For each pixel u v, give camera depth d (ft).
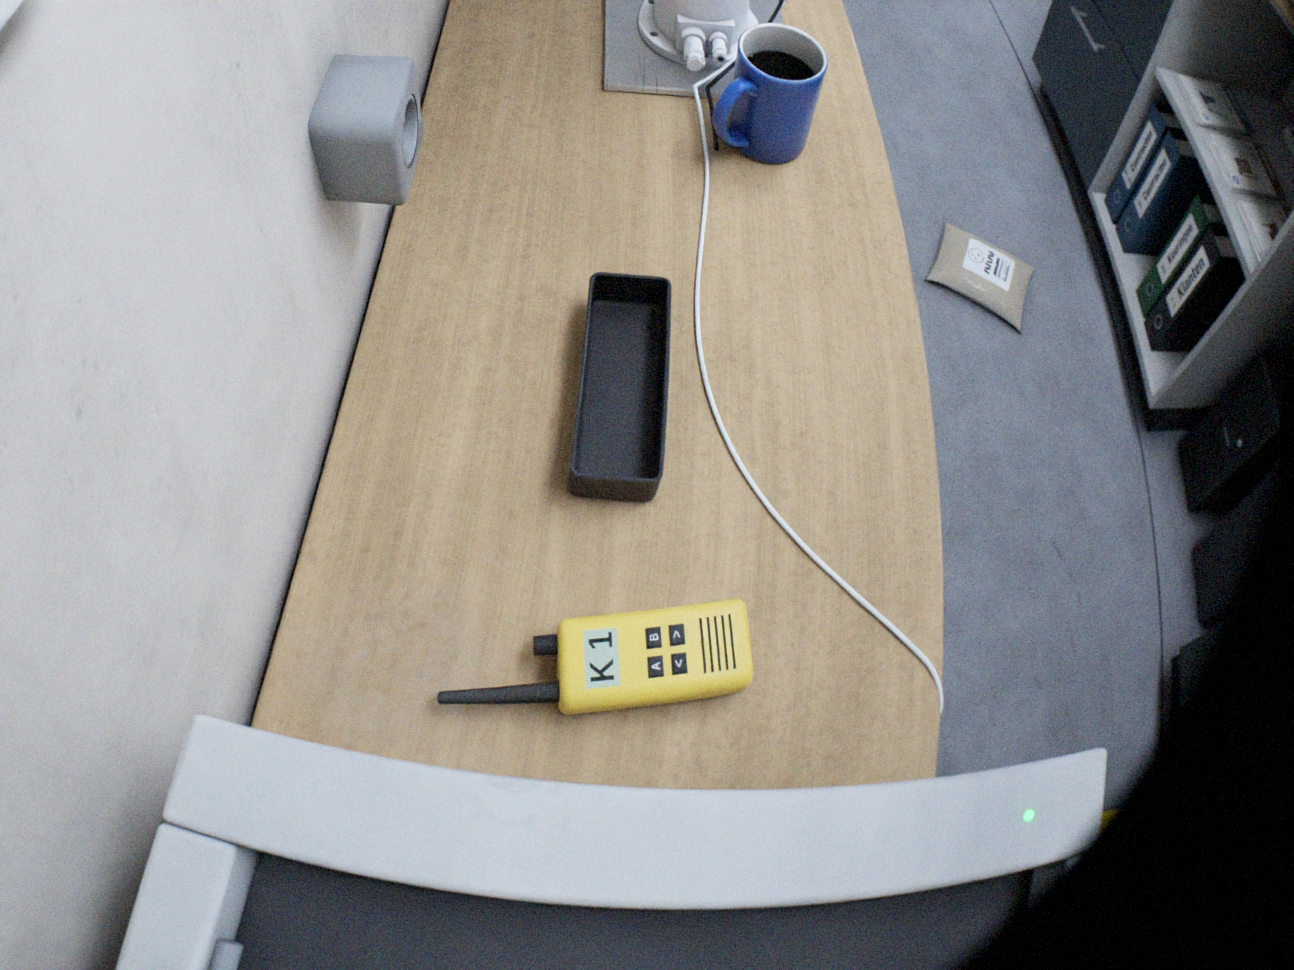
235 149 1.371
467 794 0.770
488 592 1.652
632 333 1.990
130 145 1.056
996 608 3.604
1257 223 2.897
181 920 0.694
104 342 1.025
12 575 0.838
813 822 0.658
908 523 1.539
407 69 1.757
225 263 1.367
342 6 1.852
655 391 1.877
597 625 1.463
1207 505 3.295
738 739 1.337
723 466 1.736
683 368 1.915
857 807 0.653
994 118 6.013
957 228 5.282
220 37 1.280
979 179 5.635
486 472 1.833
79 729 0.954
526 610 1.612
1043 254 5.063
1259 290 2.724
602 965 0.664
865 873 0.595
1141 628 3.101
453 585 1.674
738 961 0.624
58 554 0.929
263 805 0.787
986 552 3.849
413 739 1.466
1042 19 6.757
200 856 0.749
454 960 0.700
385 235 2.385
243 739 0.843
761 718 1.353
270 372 1.596
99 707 1.007
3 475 0.829
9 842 0.773
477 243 2.254
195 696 1.314
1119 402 4.138
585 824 0.723
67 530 0.949
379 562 1.733
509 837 0.728
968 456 4.280
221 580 1.414
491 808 0.754
